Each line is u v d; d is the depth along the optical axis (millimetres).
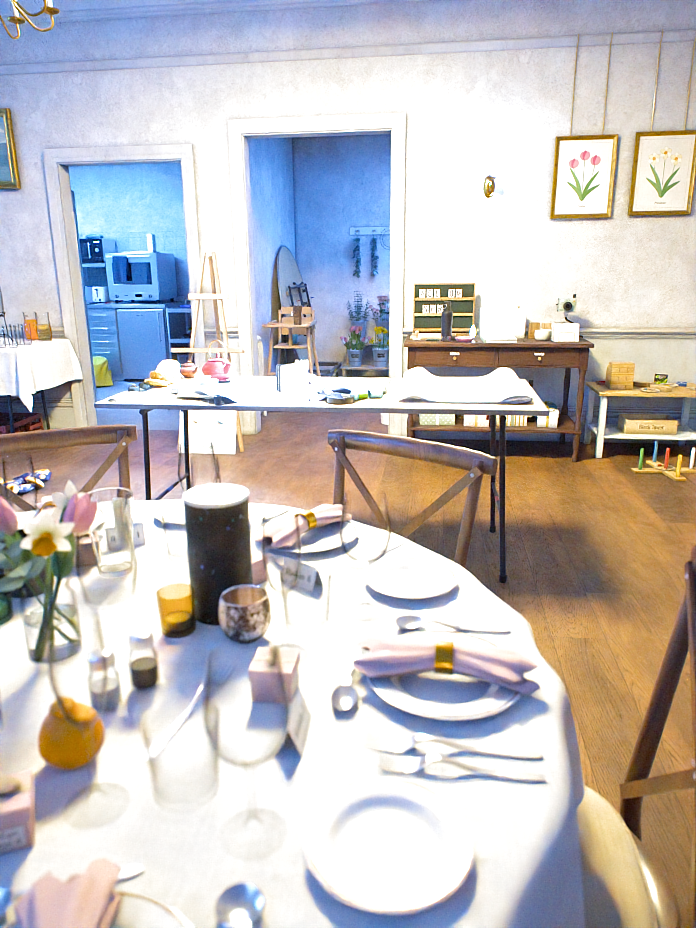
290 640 1030
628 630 2539
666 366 5018
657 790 1001
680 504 3853
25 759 786
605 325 4994
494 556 3193
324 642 1023
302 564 1195
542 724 837
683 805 1718
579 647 2430
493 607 1123
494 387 3026
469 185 4853
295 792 732
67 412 5711
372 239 7912
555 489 4131
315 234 8062
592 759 1881
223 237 5176
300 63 4777
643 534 3433
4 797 665
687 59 4473
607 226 4810
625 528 3513
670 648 1056
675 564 3089
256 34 4763
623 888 928
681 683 2216
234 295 5286
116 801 723
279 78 4821
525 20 4530
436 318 5023
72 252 5412
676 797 1744
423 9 4589
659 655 2375
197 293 4946
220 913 588
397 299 5113
